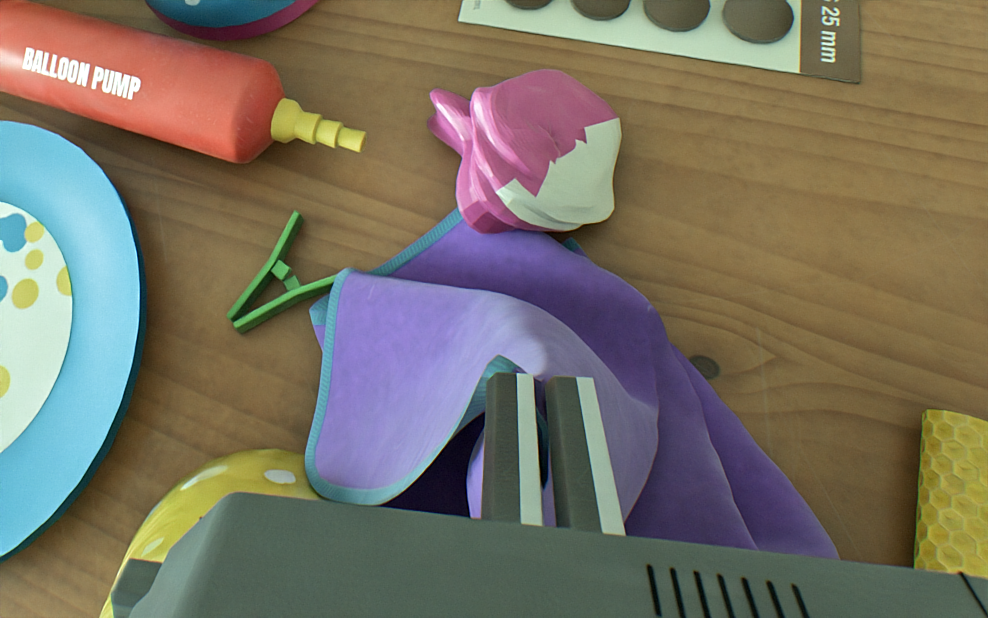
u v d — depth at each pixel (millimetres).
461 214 303
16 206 373
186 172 371
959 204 289
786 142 313
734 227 303
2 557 293
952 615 89
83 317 336
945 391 263
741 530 233
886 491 254
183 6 389
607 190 308
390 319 290
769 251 296
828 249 292
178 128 345
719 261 298
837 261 289
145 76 349
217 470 288
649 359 281
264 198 355
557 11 364
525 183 290
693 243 304
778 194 305
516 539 106
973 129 300
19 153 377
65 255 355
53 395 325
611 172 311
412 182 342
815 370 275
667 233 308
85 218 353
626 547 103
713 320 289
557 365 186
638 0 357
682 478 251
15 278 355
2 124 384
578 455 139
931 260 282
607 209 304
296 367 316
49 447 309
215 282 341
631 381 280
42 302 346
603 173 306
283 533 112
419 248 326
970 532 229
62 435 309
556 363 187
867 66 320
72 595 296
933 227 287
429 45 373
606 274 293
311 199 349
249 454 299
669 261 303
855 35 326
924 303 277
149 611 112
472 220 301
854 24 329
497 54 362
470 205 301
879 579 94
